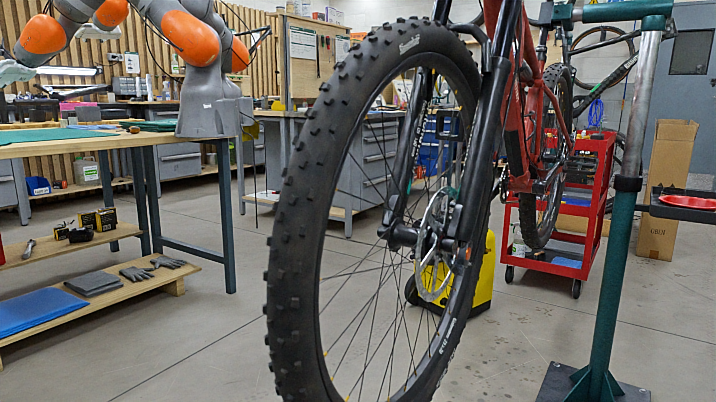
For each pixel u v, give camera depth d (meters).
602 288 1.460
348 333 1.987
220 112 1.795
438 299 2.120
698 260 2.933
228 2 5.595
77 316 1.885
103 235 2.592
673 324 2.103
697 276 2.671
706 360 1.818
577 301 2.325
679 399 1.581
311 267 0.492
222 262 2.337
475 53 6.153
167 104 4.304
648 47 1.266
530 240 1.652
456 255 0.845
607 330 1.467
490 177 1.036
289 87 3.284
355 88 0.524
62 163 4.215
